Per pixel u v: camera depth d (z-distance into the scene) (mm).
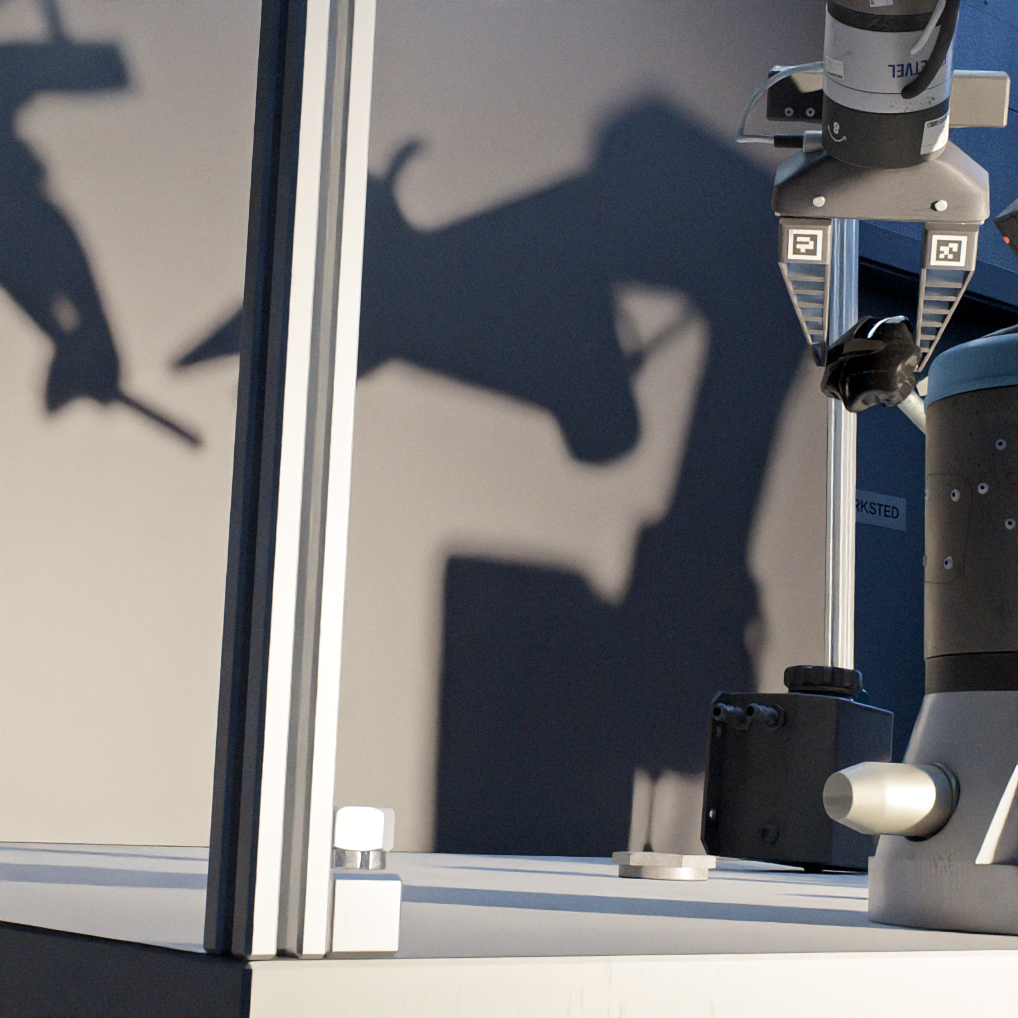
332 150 446
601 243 1734
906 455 4222
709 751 1403
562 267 1703
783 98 1035
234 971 411
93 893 669
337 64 449
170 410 1454
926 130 953
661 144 1791
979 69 4347
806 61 1923
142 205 1457
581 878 1056
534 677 1640
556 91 1719
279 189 438
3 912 540
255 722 417
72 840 1374
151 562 1432
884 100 940
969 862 644
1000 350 686
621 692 1697
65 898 628
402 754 1551
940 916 649
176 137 1480
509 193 1675
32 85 1412
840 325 1892
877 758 1427
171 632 1437
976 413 688
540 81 1709
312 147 438
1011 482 675
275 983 411
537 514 1659
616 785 1683
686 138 1811
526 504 1653
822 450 1882
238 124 1515
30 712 1364
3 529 1365
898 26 918
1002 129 4381
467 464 1619
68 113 1427
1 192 1389
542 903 731
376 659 1545
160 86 1476
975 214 982
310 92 439
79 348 1414
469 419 1624
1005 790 649
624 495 1721
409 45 1624
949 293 1020
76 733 1383
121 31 1460
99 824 1387
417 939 496
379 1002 427
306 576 431
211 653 1455
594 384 1712
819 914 732
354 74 447
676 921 638
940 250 1000
